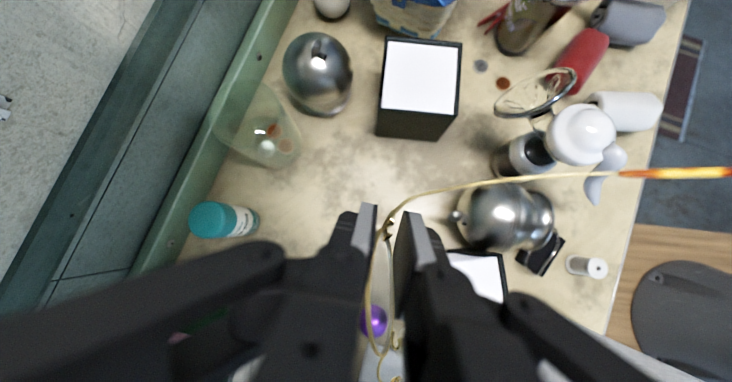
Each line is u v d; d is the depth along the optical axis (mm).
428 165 423
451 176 421
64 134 224
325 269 58
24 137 201
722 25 1464
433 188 418
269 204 412
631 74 447
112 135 254
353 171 420
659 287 523
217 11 325
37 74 195
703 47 1440
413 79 338
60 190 232
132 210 314
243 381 302
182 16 277
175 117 324
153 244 344
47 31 192
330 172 419
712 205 1338
